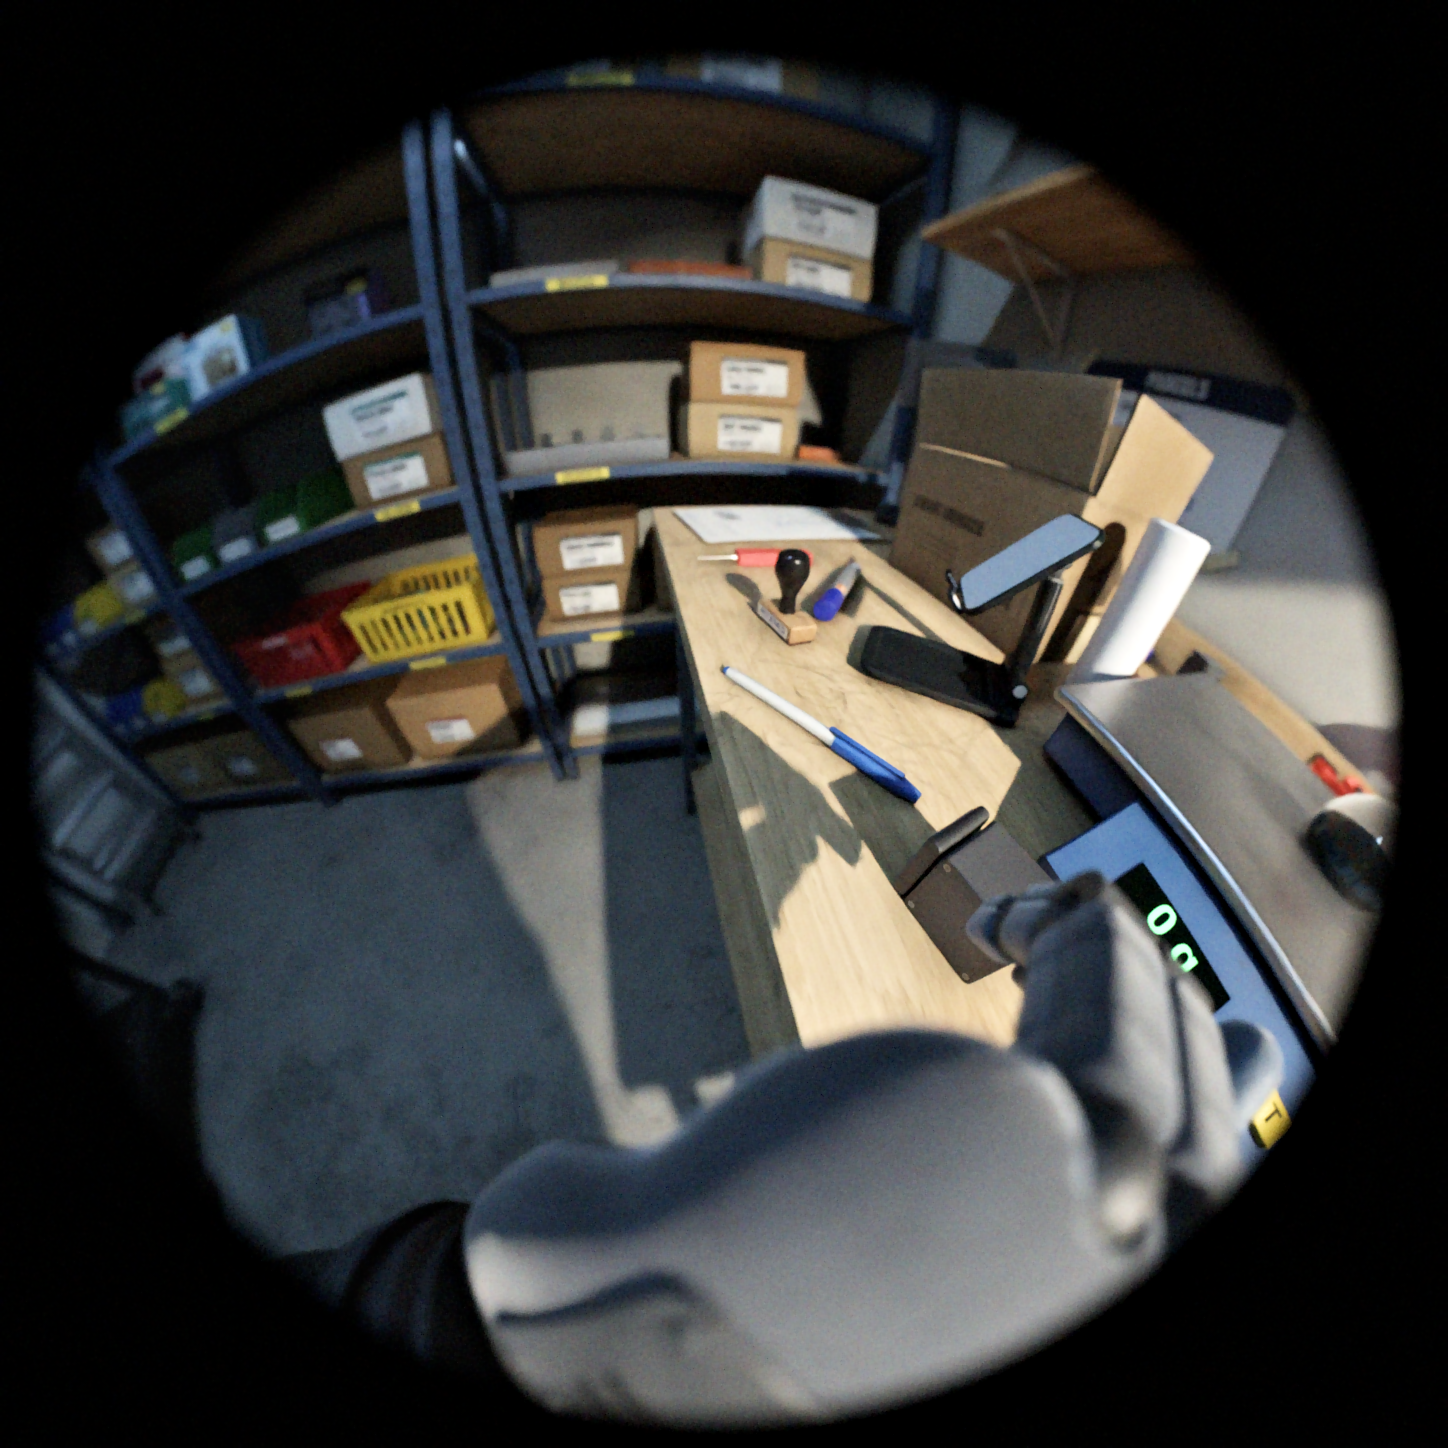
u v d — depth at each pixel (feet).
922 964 0.418
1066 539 0.519
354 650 2.915
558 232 1.696
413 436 1.885
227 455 1.818
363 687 3.436
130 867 2.133
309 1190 1.127
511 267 1.770
